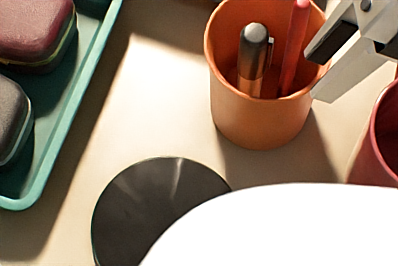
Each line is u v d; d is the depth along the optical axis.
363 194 0.171
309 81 0.587
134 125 0.606
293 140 0.603
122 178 0.584
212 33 0.531
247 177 0.593
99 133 0.604
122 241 0.569
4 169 0.577
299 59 0.590
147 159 0.589
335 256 0.153
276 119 0.545
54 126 0.602
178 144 0.601
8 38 0.579
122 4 0.611
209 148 0.600
